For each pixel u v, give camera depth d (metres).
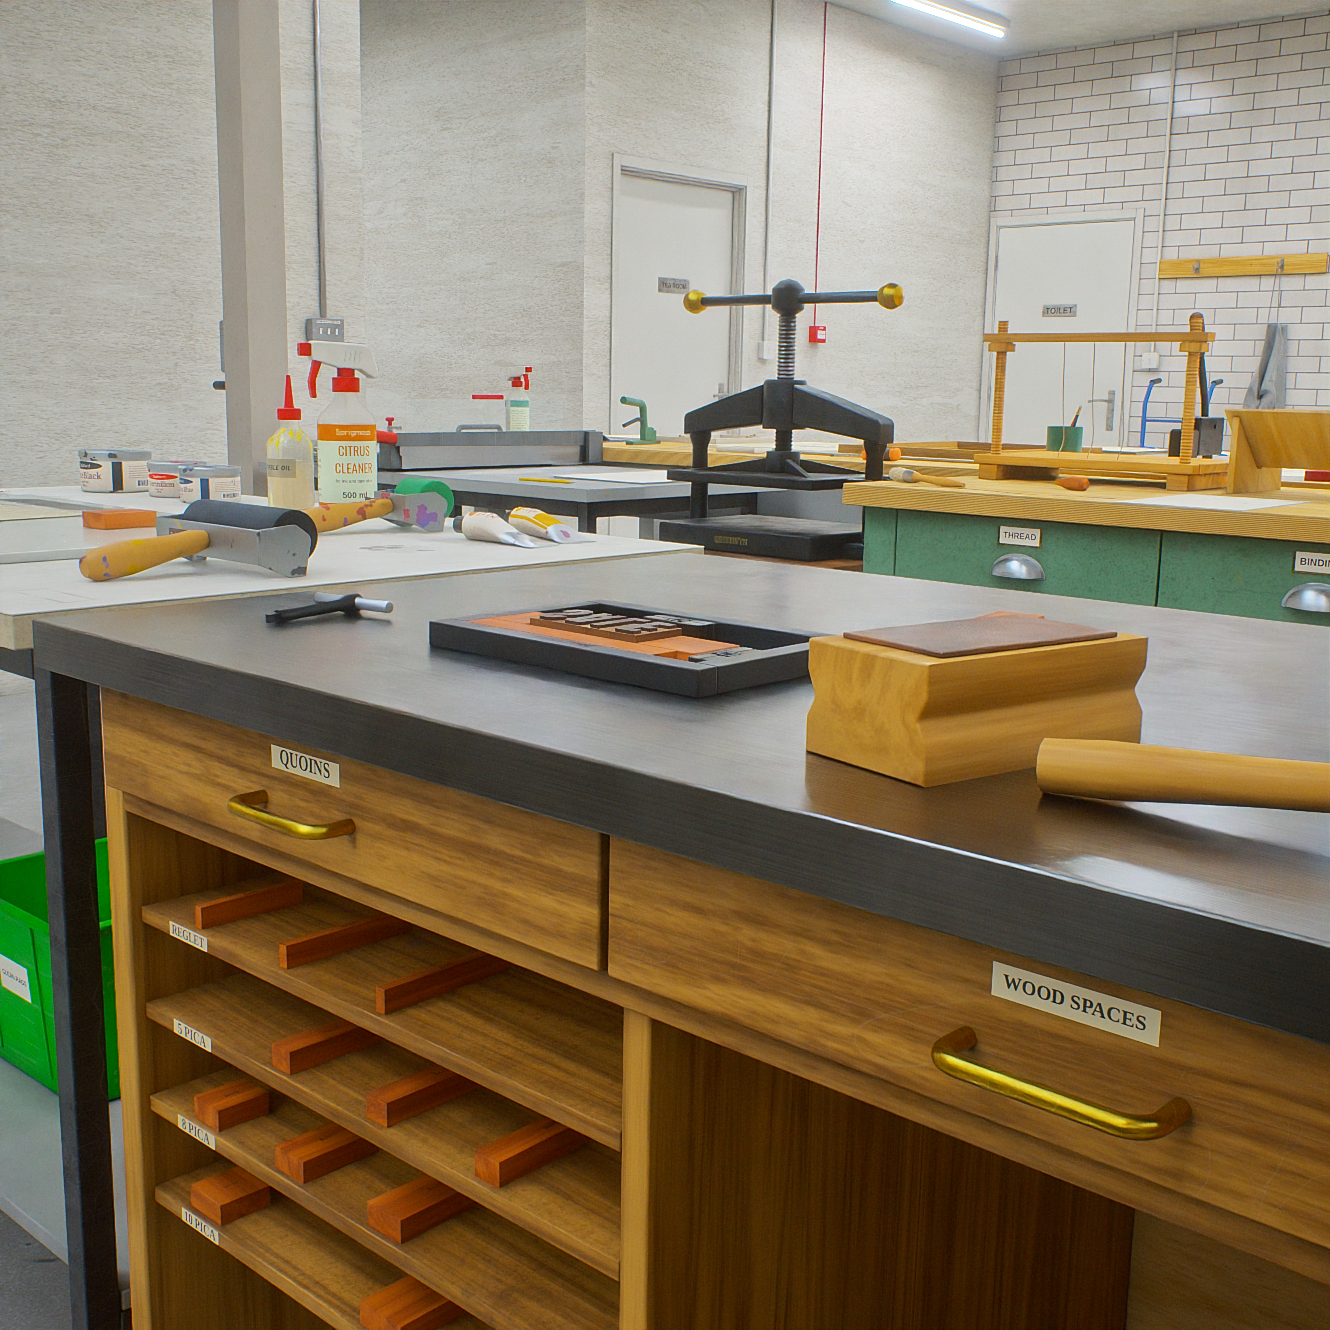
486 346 7.352
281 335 4.123
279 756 0.938
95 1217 1.283
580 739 0.752
